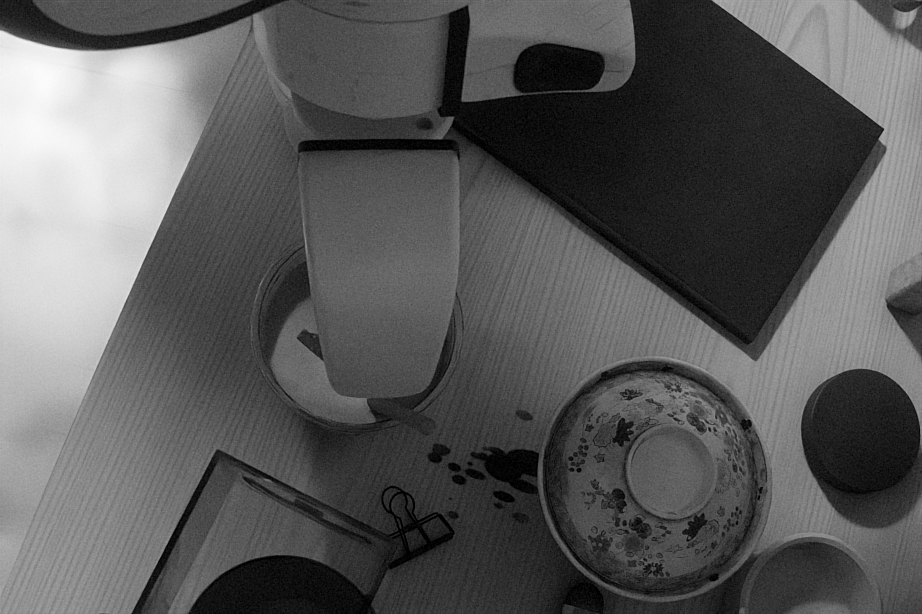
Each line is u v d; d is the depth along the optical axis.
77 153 0.802
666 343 0.656
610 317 0.655
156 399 0.611
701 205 0.669
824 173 0.685
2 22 0.286
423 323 0.399
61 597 0.579
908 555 0.643
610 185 0.664
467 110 0.665
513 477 0.624
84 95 0.814
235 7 0.298
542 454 0.555
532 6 0.372
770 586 0.621
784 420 0.653
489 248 0.656
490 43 0.363
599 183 0.664
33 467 0.745
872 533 0.643
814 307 0.673
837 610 0.622
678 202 0.667
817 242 0.684
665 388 0.567
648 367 0.579
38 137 0.801
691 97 0.686
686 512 0.534
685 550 0.544
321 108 0.427
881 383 0.647
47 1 0.278
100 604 0.581
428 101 0.379
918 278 0.638
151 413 0.609
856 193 0.696
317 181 0.401
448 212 0.400
